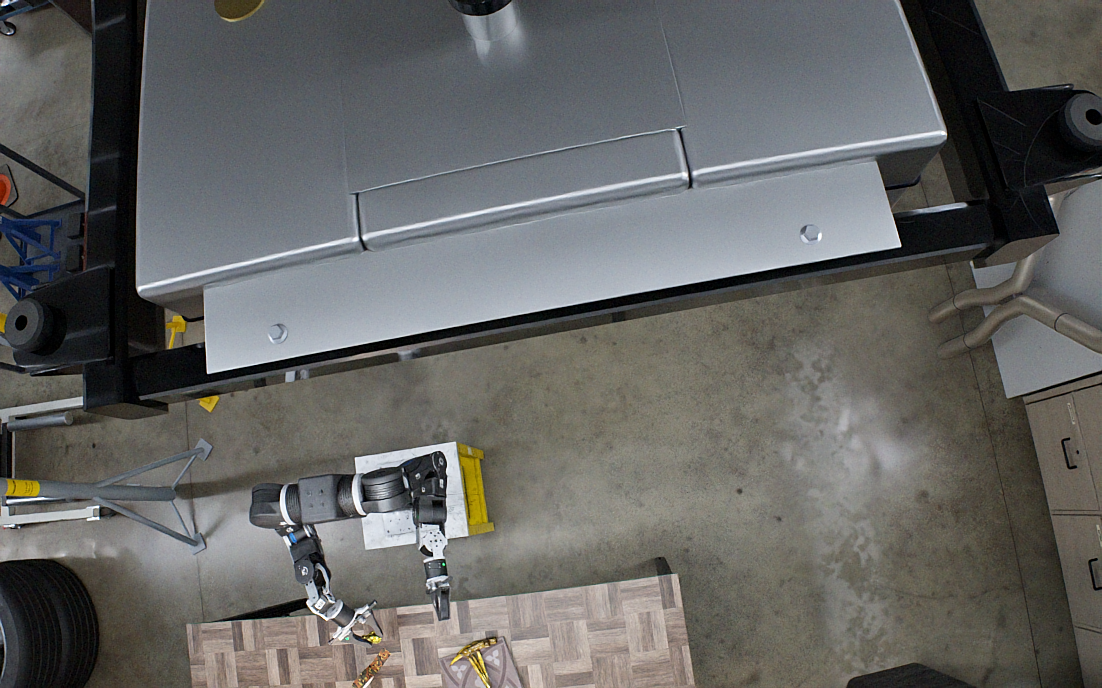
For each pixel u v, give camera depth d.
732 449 2.830
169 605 2.950
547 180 0.656
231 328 0.688
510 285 0.665
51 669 2.626
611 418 2.906
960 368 2.788
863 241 0.637
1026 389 2.580
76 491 2.381
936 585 2.638
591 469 2.875
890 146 0.631
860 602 2.660
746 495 2.789
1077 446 2.297
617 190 0.650
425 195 0.667
